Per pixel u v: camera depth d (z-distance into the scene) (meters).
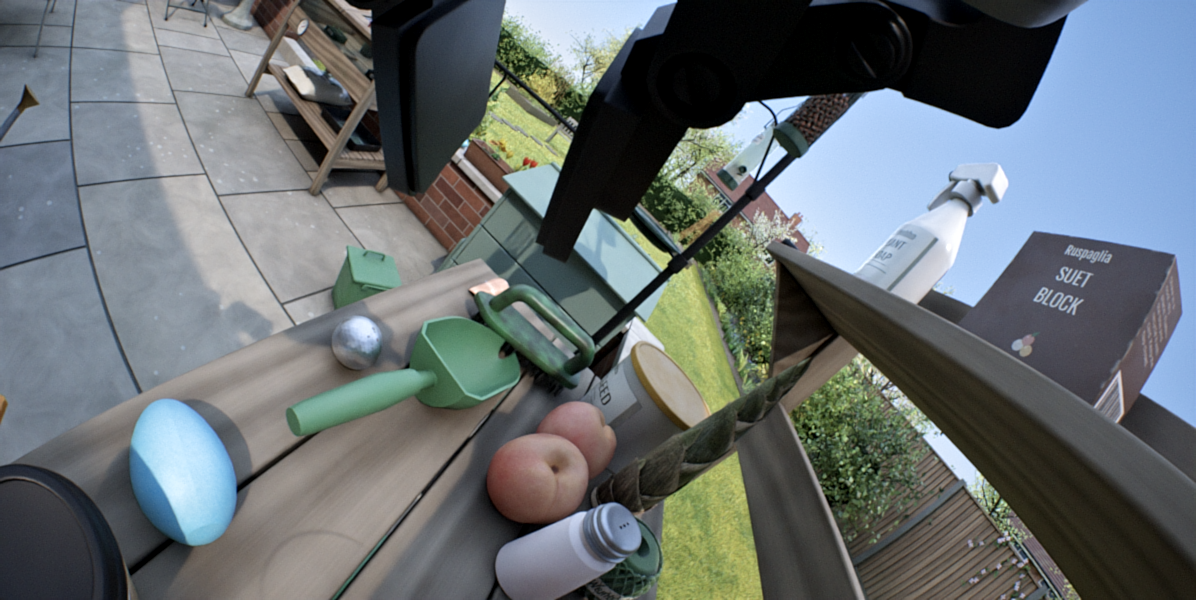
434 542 0.230
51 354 0.299
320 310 1.213
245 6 1.700
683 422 0.407
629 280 1.387
